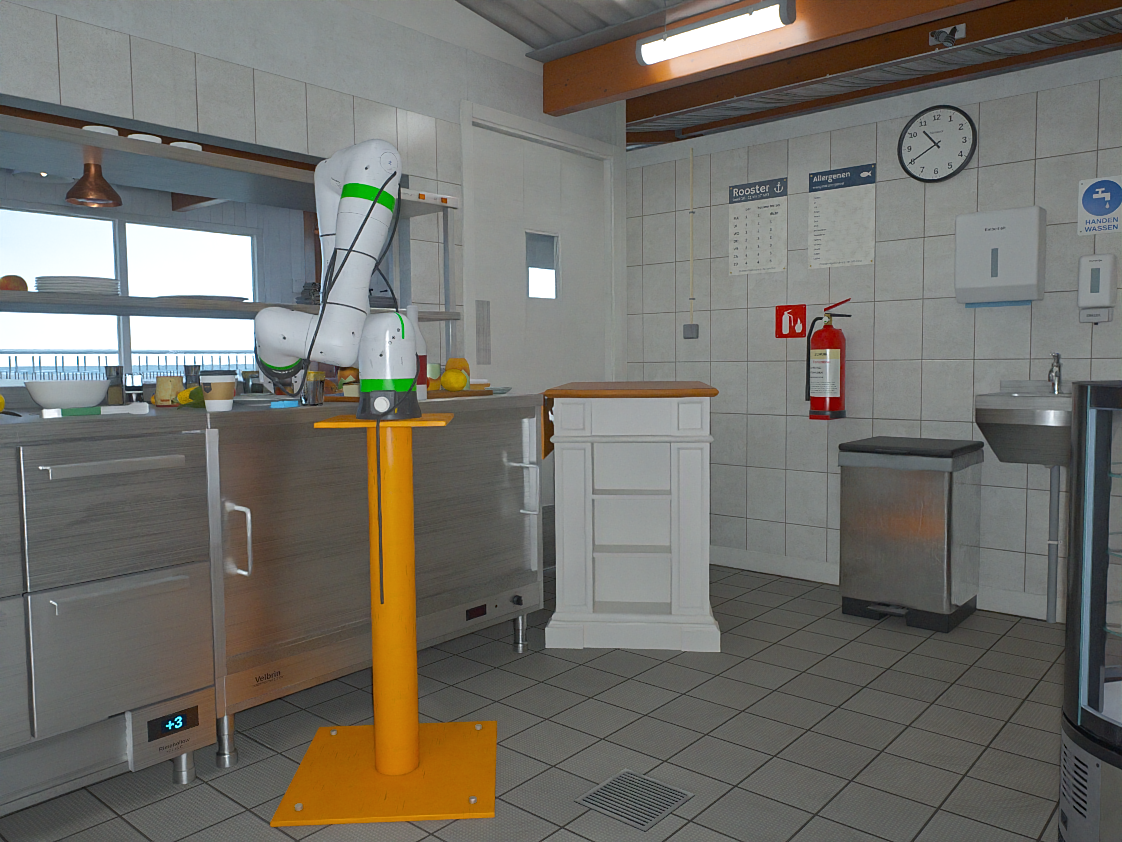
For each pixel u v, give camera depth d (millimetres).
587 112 4200
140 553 1931
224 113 2795
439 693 2629
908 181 3534
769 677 2731
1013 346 3314
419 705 2539
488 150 3740
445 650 3020
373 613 2080
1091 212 3119
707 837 1823
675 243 4283
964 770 2106
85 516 1840
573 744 2270
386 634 2063
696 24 3248
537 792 2020
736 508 4143
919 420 3559
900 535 3211
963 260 3290
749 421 4071
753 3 3244
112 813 1948
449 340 3190
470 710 2499
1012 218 3172
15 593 1745
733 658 2907
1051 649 2963
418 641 2573
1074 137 3143
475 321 3655
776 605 3524
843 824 1868
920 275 3524
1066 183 3167
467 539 2754
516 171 3877
